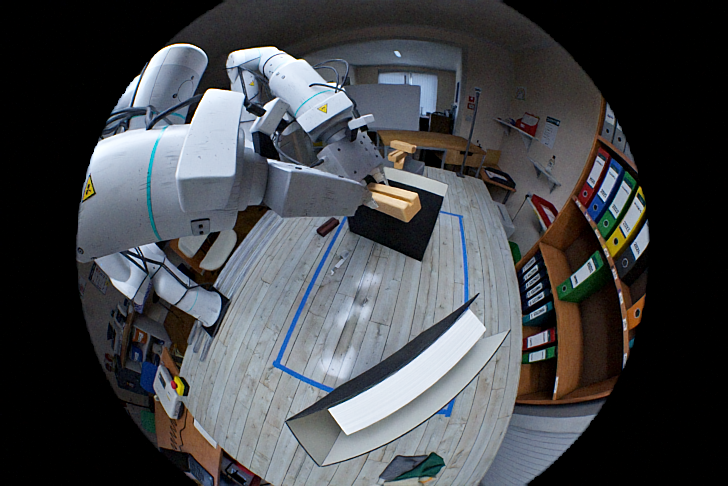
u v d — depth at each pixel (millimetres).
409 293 515
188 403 192
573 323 278
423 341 197
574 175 366
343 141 269
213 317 430
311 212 134
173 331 1066
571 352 204
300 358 404
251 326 460
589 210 206
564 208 378
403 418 128
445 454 168
